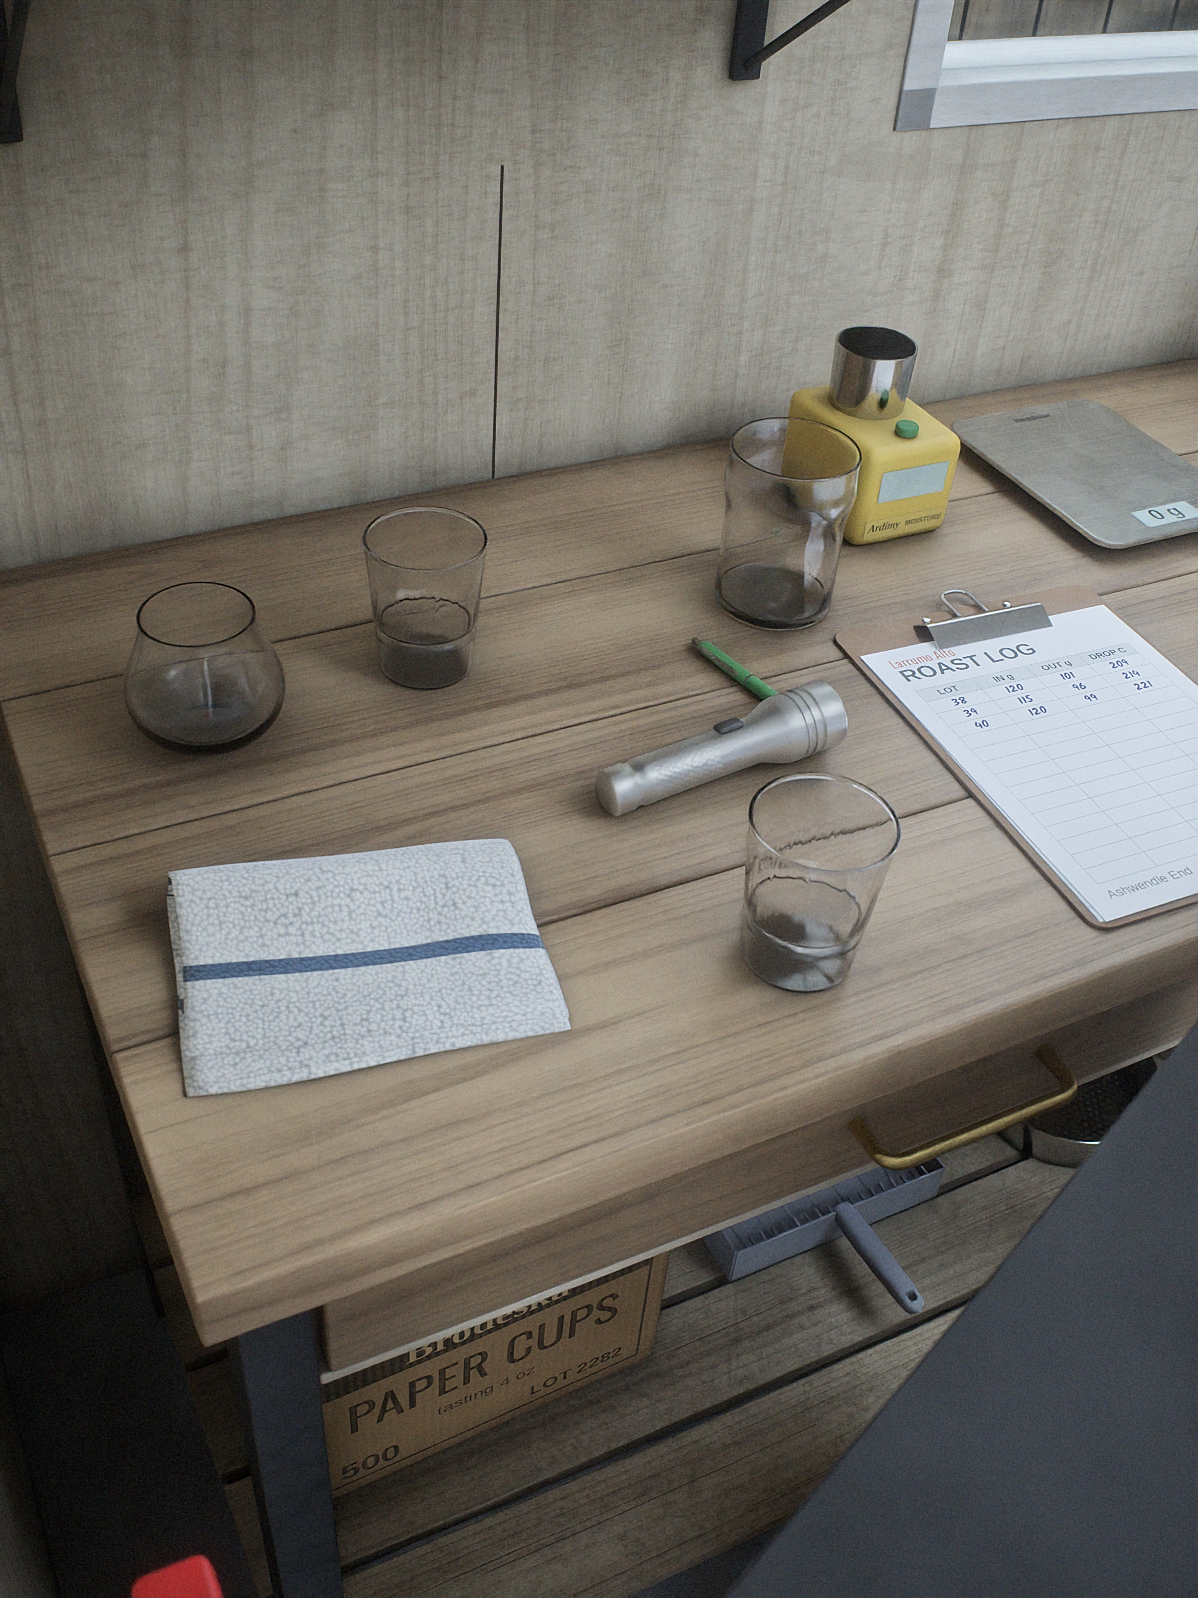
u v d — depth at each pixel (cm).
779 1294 148.5
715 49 112.2
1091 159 133.9
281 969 83.3
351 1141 76.1
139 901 87.5
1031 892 92.9
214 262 105.6
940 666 109.5
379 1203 73.5
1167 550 125.0
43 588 110.4
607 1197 78.9
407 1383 123.9
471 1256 81.8
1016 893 92.8
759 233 123.7
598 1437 136.3
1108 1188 56.6
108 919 86.3
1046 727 104.9
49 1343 162.6
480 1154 76.0
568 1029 82.3
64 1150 153.3
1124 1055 102.9
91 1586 143.9
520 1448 135.1
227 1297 69.6
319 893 85.6
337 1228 72.3
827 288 130.1
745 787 98.6
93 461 110.6
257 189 103.8
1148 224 141.6
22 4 75.1
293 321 110.8
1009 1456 48.4
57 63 93.4
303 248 107.8
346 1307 79.5
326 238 108.1
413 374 117.8
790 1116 82.1
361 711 101.9
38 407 106.3
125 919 86.4
